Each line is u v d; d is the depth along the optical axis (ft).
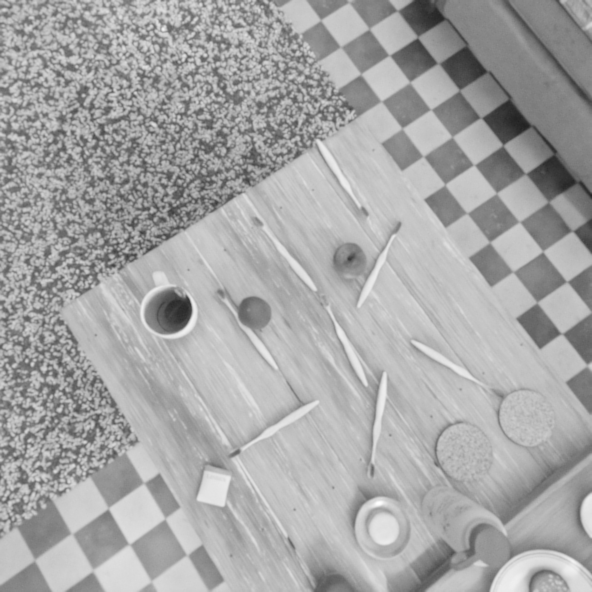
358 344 3.229
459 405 3.175
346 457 3.115
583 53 3.669
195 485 3.081
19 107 4.844
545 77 4.042
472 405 3.176
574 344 4.564
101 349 3.207
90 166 4.776
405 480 3.099
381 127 4.885
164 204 4.717
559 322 4.595
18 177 4.730
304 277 3.259
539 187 4.801
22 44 4.962
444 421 3.158
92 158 4.767
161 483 4.332
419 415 3.162
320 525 3.052
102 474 4.339
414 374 3.203
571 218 4.755
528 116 4.435
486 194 4.785
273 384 3.182
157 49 4.966
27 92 4.889
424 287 3.295
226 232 3.343
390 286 3.294
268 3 5.056
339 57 4.998
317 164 3.426
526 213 4.758
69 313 3.242
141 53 4.969
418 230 3.359
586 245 4.714
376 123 4.892
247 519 3.053
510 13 4.038
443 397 3.182
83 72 4.929
